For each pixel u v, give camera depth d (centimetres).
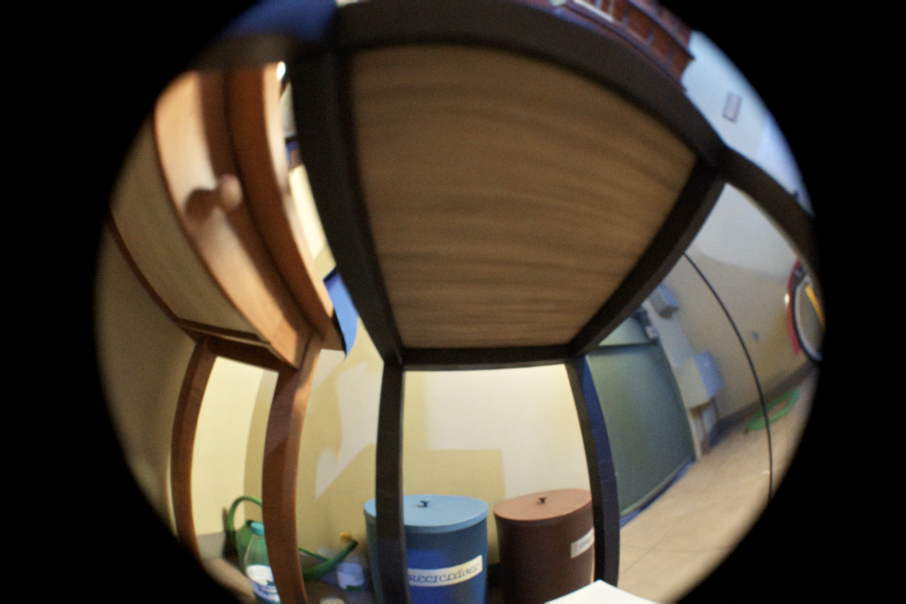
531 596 14.5
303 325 31.4
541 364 39.9
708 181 9.1
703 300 105.6
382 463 25.1
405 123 11.3
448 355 37.8
